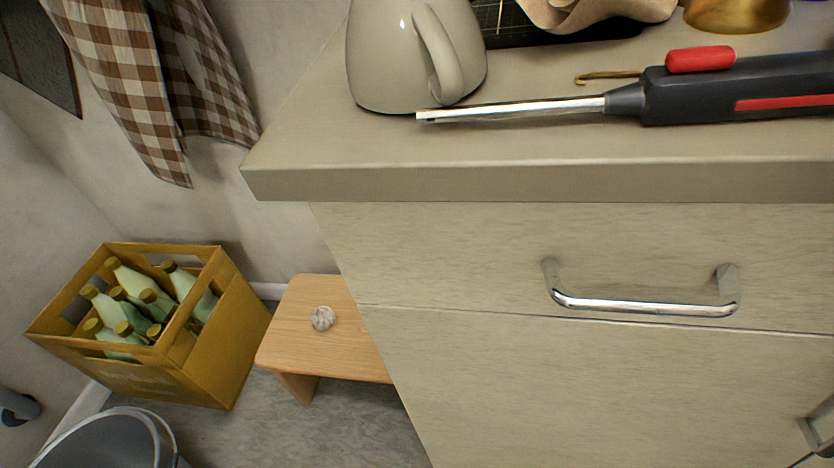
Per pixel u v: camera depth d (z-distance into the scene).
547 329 0.368
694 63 0.200
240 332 1.105
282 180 0.264
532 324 0.367
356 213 0.304
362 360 0.848
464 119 0.240
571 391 0.446
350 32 0.257
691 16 0.286
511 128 0.243
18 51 0.798
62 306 1.013
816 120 0.206
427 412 0.570
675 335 0.341
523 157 0.224
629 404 0.444
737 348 0.338
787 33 0.263
